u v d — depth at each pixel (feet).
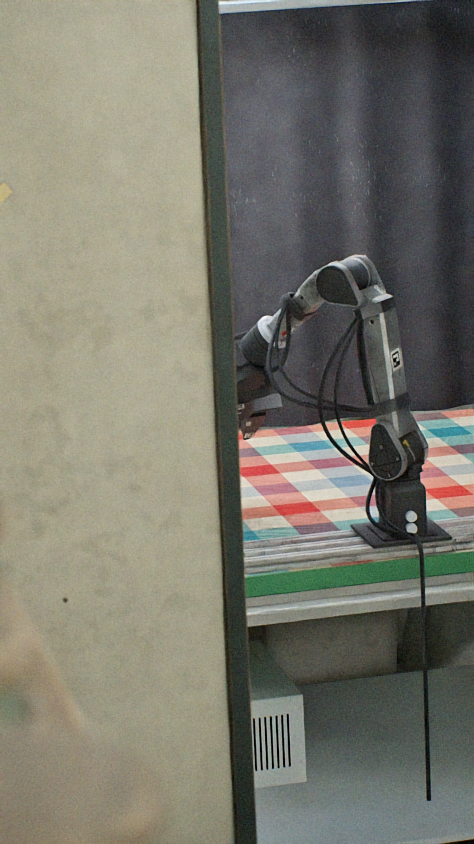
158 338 9.343
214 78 9.153
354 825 13.522
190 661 9.649
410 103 15.385
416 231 15.571
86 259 9.214
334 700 15.453
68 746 1.959
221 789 9.795
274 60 15.095
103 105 9.106
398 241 15.580
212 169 9.225
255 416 13.563
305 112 15.201
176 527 9.519
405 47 15.304
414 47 15.305
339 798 13.904
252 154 15.222
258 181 15.261
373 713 15.198
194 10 9.108
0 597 2.351
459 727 14.899
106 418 9.362
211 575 9.594
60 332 9.251
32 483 9.350
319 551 12.677
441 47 15.337
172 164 9.212
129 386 9.356
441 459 14.625
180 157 9.214
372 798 13.882
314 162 15.295
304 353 15.497
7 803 1.847
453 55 15.391
